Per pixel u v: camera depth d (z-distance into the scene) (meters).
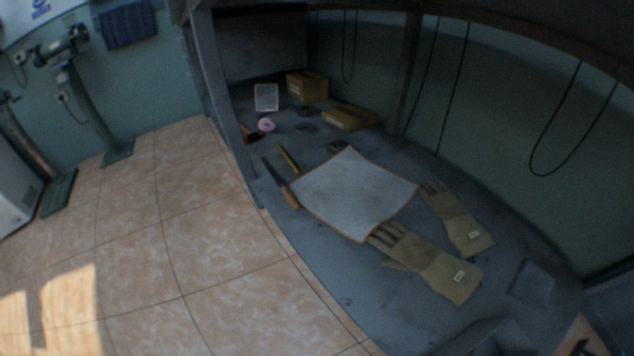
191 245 0.727
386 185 0.689
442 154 0.909
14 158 0.601
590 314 0.305
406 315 0.393
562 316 0.284
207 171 1.030
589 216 0.392
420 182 0.701
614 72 0.137
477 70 0.564
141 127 1.314
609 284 0.226
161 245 0.716
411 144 0.861
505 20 0.289
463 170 0.846
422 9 0.447
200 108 1.486
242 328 0.513
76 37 0.471
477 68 0.560
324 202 0.641
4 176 0.487
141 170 1.048
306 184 0.695
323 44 1.155
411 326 0.371
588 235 0.398
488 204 0.621
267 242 0.751
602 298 0.282
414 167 0.756
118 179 0.995
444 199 0.605
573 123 0.369
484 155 0.723
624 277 0.179
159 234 0.752
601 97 0.248
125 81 1.002
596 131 0.307
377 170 0.740
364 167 0.752
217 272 0.654
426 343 0.333
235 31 0.791
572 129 0.380
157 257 0.675
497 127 0.621
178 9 0.382
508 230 0.540
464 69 0.604
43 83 0.587
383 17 0.714
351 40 0.959
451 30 0.536
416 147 0.847
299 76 1.085
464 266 0.446
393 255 0.493
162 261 0.665
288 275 0.658
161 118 1.363
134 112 1.201
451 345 0.295
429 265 0.457
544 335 0.262
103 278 0.565
